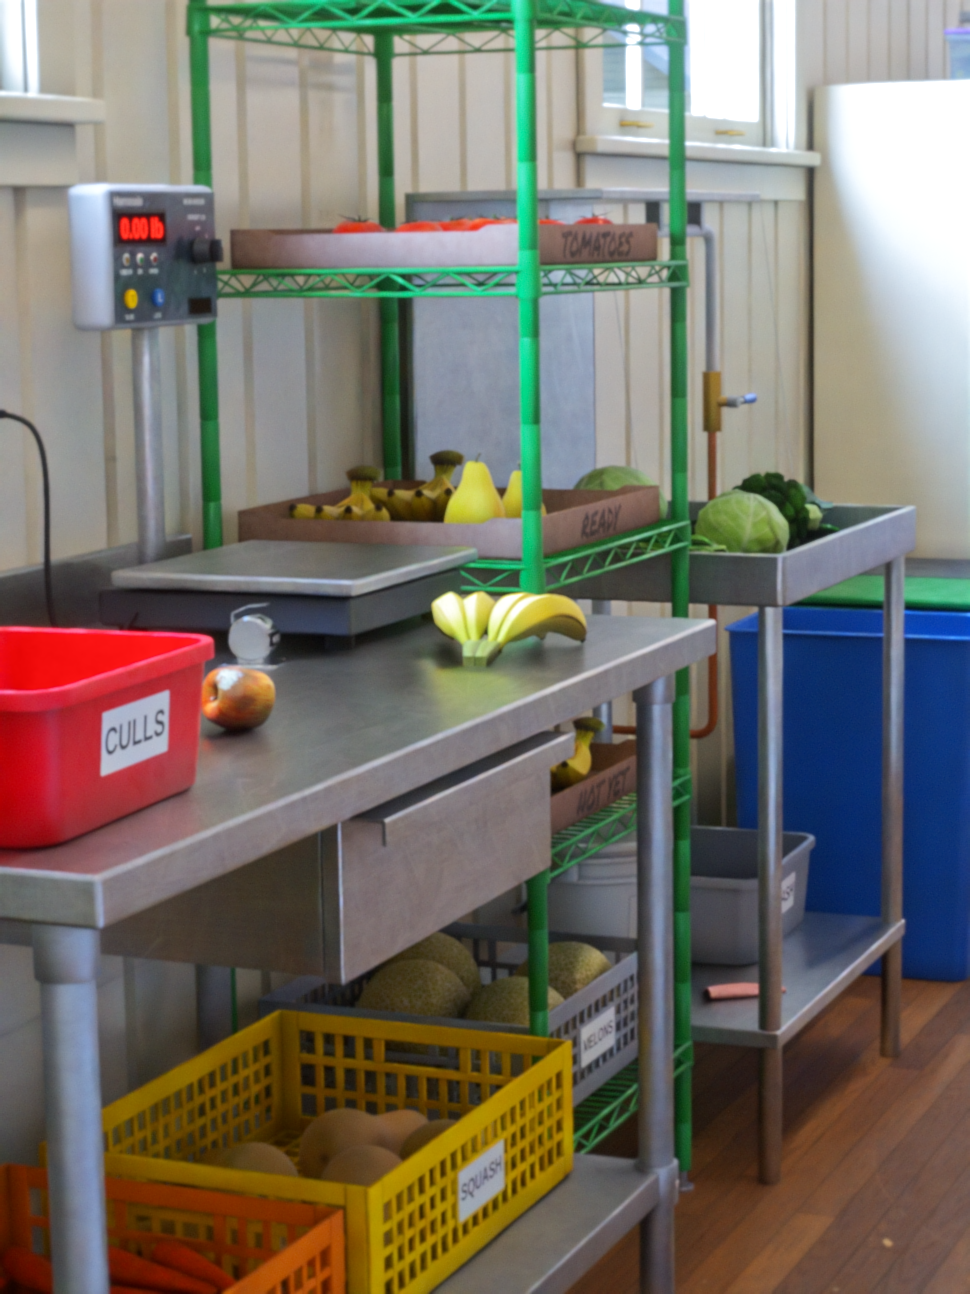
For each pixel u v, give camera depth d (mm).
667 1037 3206
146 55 3344
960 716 4878
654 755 3152
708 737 5438
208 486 3443
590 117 4659
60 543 3216
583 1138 4151
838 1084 4393
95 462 3280
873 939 4400
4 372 3092
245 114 3586
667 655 3019
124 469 3342
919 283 5806
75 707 2027
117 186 3051
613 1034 3701
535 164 3223
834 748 4972
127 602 3056
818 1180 3949
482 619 2902
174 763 2195
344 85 3841
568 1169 3205
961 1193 3884
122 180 3307
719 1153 4073
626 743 3820
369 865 2413
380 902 2437
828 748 4976
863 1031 4682
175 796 2209
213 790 2231
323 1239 2614
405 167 4037
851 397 5899
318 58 3765
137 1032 3430
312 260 3394
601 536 3550
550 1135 3160
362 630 2983
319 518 3469
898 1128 4172
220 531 3457
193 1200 2710
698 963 4273
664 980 3194
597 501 3785
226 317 3560
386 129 3858
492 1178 2991
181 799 2197
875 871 4986
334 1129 3074
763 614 3817
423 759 2435
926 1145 4092
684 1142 3901
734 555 3806
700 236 4488
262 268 3425
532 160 3219
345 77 3843
